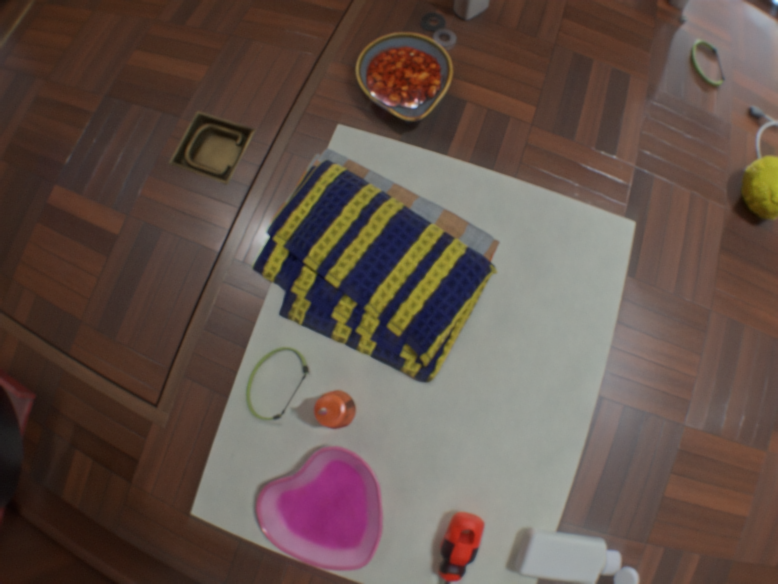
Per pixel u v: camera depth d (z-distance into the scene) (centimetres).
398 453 42.4
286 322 45.3
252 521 40.6
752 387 43.4
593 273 46.5
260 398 43.5
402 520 40.8
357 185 45.8
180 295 45.9
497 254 46.9
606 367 44.2
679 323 45.2
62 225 47.8
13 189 49.1
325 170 47.2
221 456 42.1
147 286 46.1
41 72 53.5
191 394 43.6
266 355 43.8
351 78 51.9
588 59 53.0
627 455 42.1
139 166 49.5
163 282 46.2
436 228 45.0
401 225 44.4
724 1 56.9
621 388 43.7
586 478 41.6
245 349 44.7
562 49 53.3
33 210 48.3
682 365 44.1
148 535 40.0
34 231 47.7
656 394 43.5
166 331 45.0
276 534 38.7
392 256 44.1
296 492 40.9
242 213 47.9
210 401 43.4
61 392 43.3
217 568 39.4
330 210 45.1
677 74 52.9
